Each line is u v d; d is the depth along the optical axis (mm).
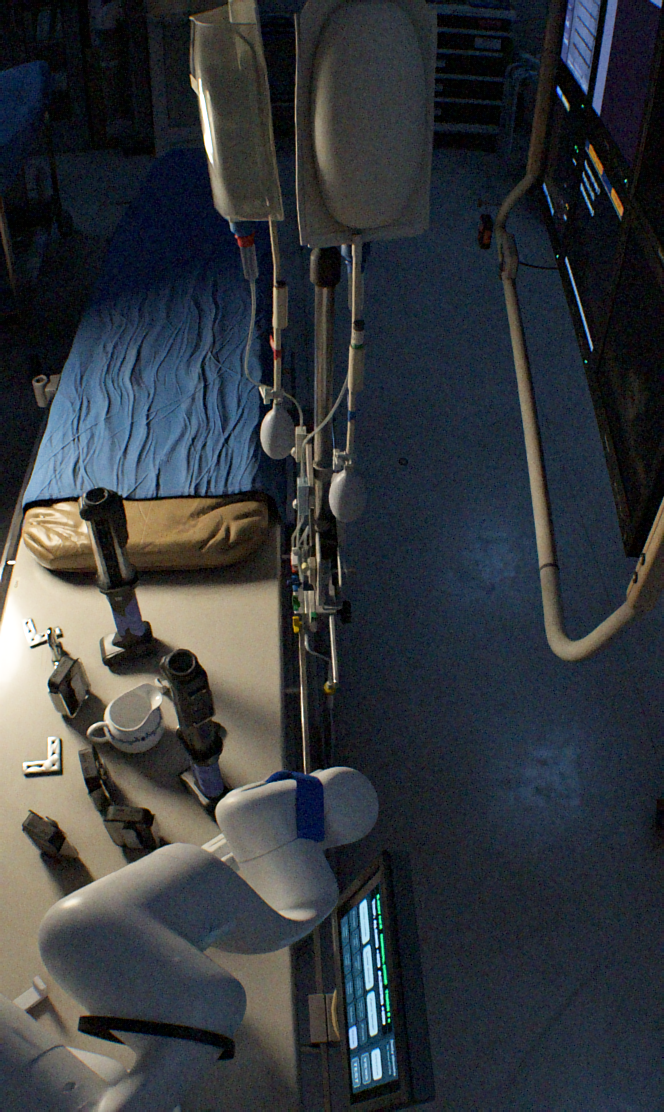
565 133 1742
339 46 662
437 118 4825
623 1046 1592
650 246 1127
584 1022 1639
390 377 3225
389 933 828
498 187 4608
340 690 2257
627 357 1259
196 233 2196
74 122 4807
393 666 2316
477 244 4055
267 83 728
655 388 1115
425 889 1875
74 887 1067
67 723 1250
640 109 1158
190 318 1884
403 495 2778
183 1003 447
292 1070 911
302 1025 1637
